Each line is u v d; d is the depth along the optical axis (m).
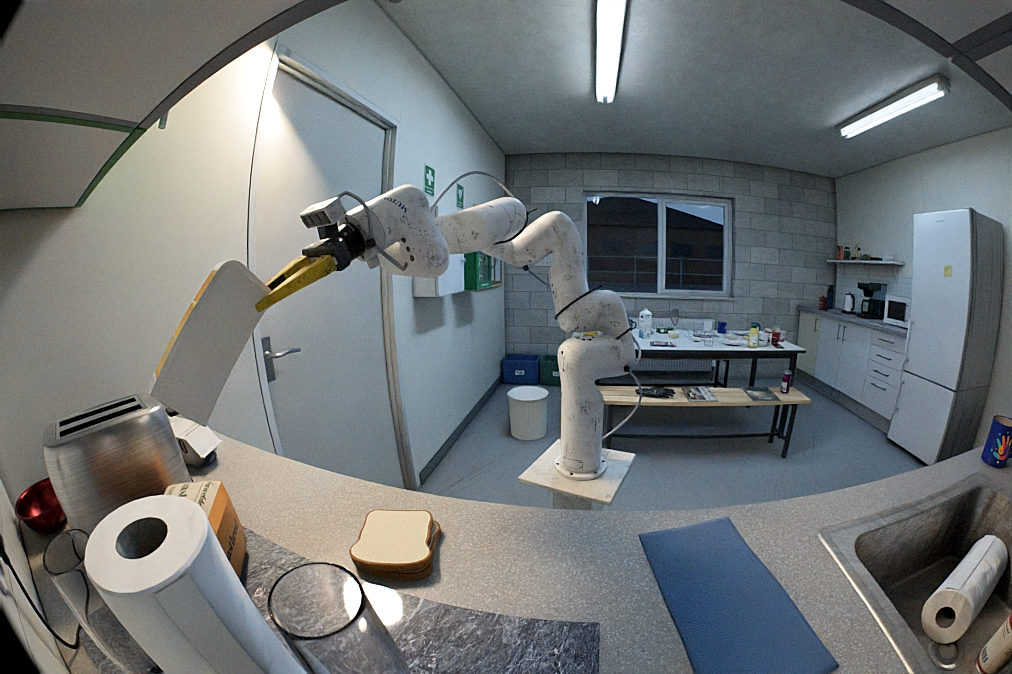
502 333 4.057
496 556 0.401
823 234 3.556
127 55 0.073
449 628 0.276
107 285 0.336
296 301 1.081
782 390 2.150
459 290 2.211
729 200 3.748
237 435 0.731
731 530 0.419
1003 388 1.095
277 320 0.986
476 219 0.631
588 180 3.807
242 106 0.645
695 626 0.270
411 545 0.375
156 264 0.474
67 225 0.205
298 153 0.993
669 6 1.225
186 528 0.107
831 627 0.211
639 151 3.626
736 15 1.178
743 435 2.246
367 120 1.380
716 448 2.359
